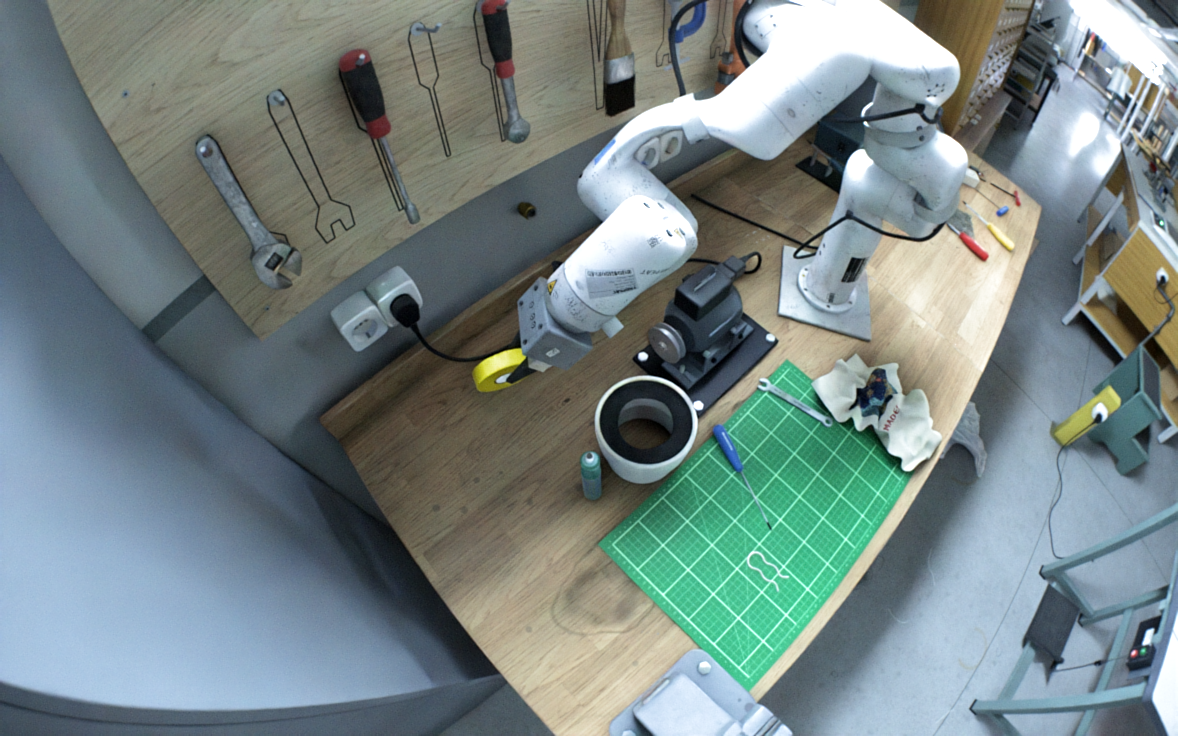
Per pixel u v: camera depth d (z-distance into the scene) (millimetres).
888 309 867
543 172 756
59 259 255
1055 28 3680
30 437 155
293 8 306
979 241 982
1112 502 1421
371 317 652
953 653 1256
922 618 1339
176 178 335
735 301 744
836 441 732
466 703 995
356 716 411
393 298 660
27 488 136
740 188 1047
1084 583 1270
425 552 671
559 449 747
